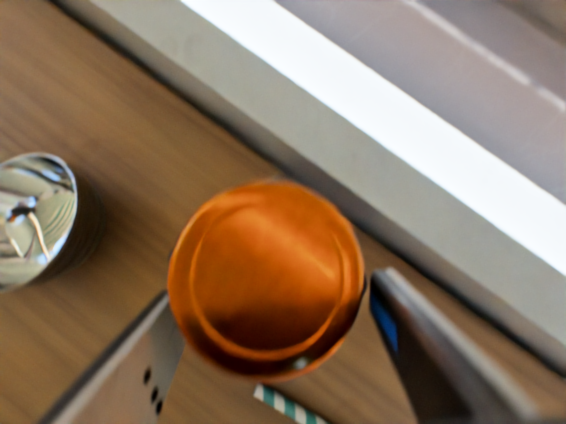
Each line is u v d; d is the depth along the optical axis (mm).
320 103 163
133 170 178
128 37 177
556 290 154
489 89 133
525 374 174
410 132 165
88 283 164
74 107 183
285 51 168
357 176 157
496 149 160
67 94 184
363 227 203
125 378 58
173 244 172
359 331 171
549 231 160
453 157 164
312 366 70
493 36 122
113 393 54
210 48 164
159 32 163
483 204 160
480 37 121
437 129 166
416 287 179
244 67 164
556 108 121
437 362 52
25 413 149
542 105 124
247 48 166
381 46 150
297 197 77
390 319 75
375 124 164
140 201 175
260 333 70
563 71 121
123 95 187
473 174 163
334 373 165
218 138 187
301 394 162
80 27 194
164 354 76
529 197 163
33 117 179
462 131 164
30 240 161
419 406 62
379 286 84
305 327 71
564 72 121
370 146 161
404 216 155
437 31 125
